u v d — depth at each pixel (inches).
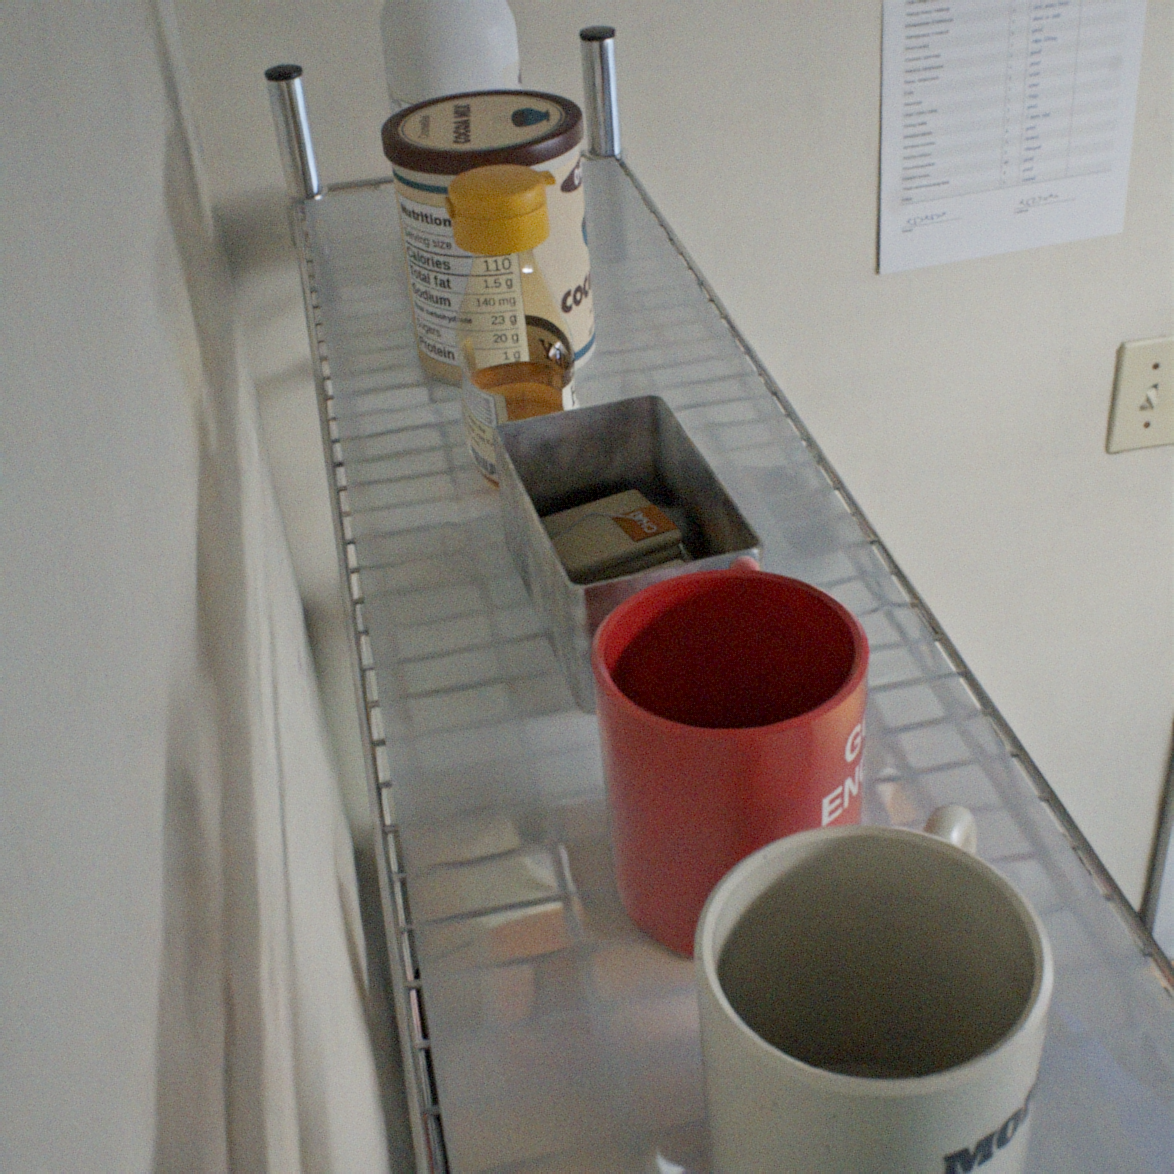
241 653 29.90
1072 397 55.23
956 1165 13.67
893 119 48.03
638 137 46.67
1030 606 60.11
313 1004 31.96
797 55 46.36
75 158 19.97
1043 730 63.92
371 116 44.63
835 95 47.29
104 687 15.73
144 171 27.76
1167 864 69.01
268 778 30.87
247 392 44.42
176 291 29.65
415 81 33.22
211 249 40.33
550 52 44.75
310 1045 29.91
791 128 47.56
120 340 21.13
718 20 45.29
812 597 18.97
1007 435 55.51
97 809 14.38
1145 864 69.89
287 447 49.69
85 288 18.95
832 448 54.20
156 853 17.02
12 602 12.53
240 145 44.28
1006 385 54.34
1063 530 58.42
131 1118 13.54
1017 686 62.26
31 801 12.02
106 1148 12.46
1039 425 55.57
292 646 44.56
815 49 46.38
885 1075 17.24
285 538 50.21
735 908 15.20
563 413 26.05
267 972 25.13
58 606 14.23
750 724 20.62
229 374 39.01
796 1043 17.05
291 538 51.50
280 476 50.19
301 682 45.70
